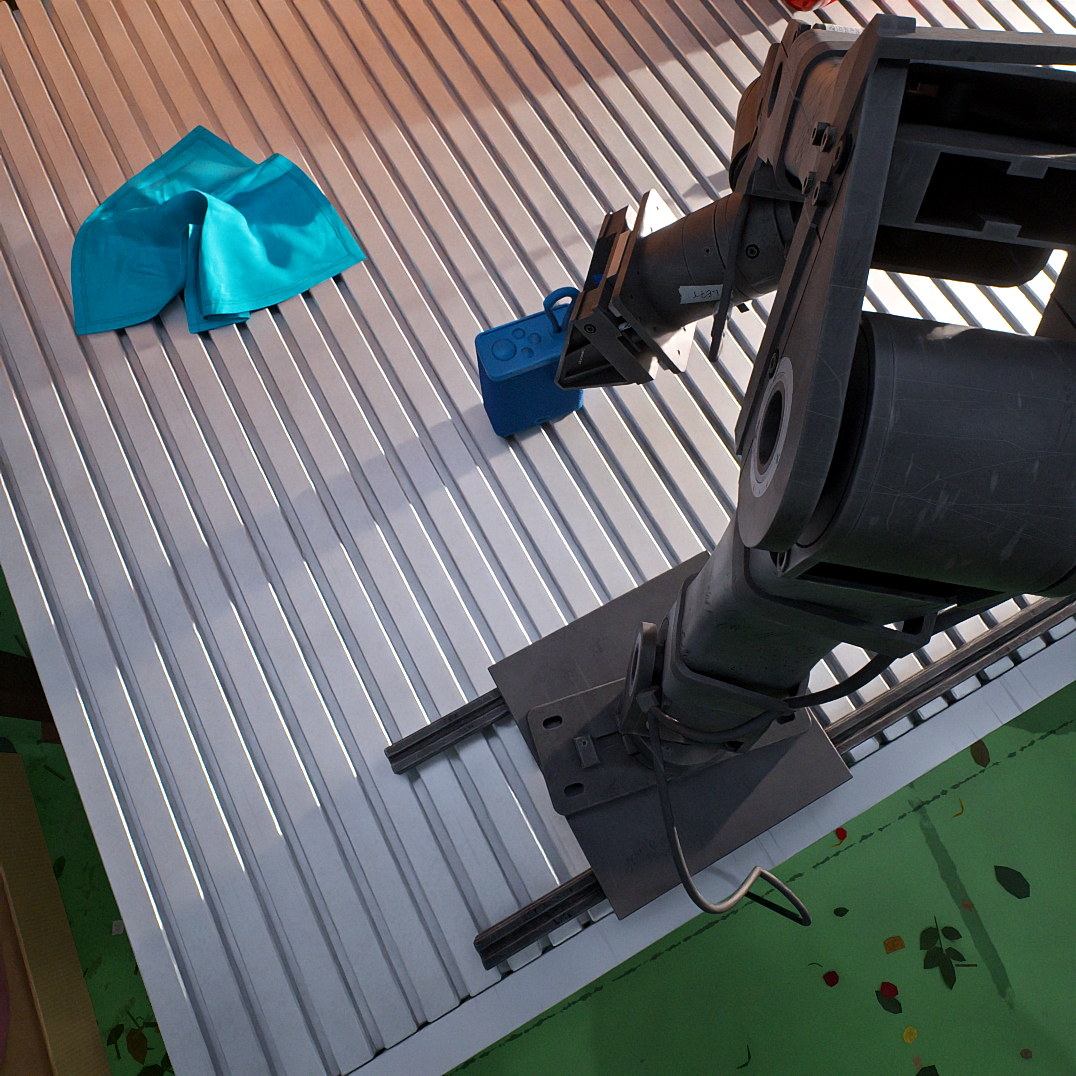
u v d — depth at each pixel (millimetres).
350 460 653
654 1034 1265
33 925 1228
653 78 770
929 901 1329
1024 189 211
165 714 576
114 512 638
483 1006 520
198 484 633
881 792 563
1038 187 204
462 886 551
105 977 1289
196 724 585
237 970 531
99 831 550
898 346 176
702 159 739
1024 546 177
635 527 623
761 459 210
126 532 620
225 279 677
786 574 219
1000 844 1357
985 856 1351
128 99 775
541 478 636
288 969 529
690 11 798
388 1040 511
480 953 512
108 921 1315
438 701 579
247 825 552
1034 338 185
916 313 686
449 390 661
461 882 551
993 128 219
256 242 703
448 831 551
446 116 754
